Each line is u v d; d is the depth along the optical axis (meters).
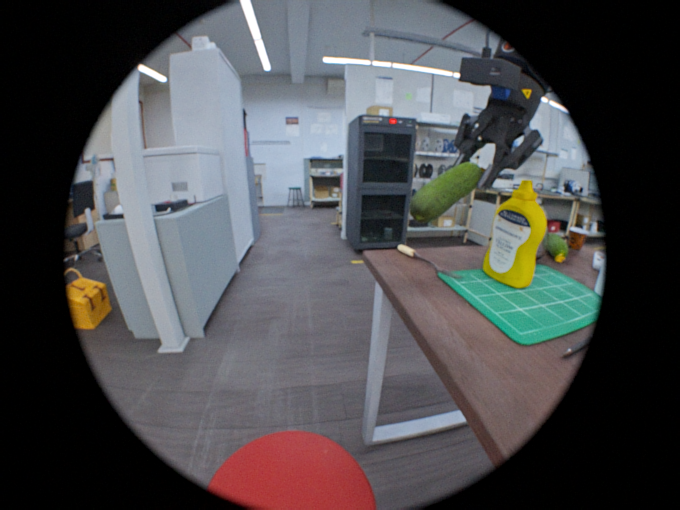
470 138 0.345
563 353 0.238
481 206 2.904
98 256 2.478
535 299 0.364
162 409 0.869
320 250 2.747
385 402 0.964
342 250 2.754
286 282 1.992
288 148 5.357
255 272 2.170
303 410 0.928
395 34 2.374
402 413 0.912
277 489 0.336
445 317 0.332
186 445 0.741
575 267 0.495
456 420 0.839
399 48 3.487
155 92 4.473
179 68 1.537
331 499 0.324
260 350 1.250
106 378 0.950
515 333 0.287
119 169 0.875
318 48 3.584
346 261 2.439
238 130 2.289
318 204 5.889
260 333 1.381
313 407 0.942
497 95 0.291
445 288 0.413
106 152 3.600
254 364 1.155
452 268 0.495
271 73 4.658
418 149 2.622
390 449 0.774
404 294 0.393
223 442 0.777
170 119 4.752
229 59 3.812
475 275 0.455
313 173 5.131
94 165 2.923
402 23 2.720
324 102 5.115
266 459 0.385
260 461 0.381
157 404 0.887
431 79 2.614
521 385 0.214
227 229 1.875
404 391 1.015
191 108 1.658
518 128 0.290
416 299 0.379
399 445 0.787
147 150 1.320
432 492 0.612
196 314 1.261
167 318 1.142
